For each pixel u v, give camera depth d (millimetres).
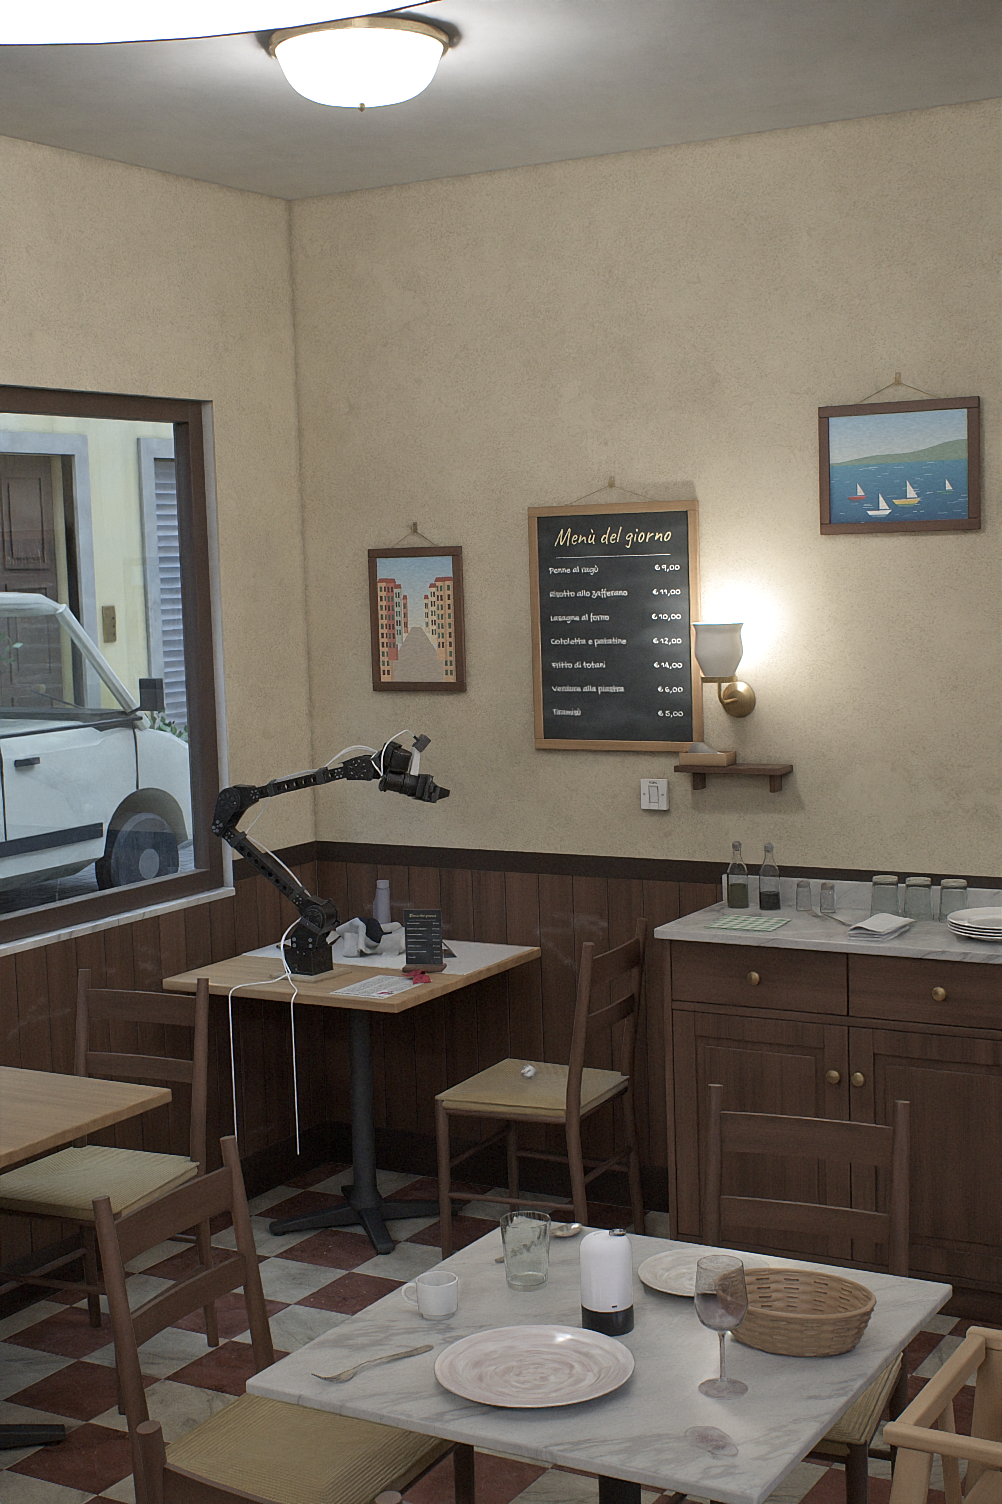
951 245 4911
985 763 4996
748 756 5318
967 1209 4691
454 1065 5890
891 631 5085
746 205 5168
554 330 5483
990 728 4981
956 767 5035
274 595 5861
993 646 4957
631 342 5370
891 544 5063
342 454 5874
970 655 4988
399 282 5718
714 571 5315
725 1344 2787
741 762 5330
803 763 5241
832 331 5085
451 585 5716
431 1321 2906
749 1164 4965
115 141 4980
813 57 4356
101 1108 4107
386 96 4068
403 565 5792
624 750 5482
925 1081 4712
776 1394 2617
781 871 5303
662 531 5366
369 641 5892
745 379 5217
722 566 5302
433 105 4699
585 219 5403
